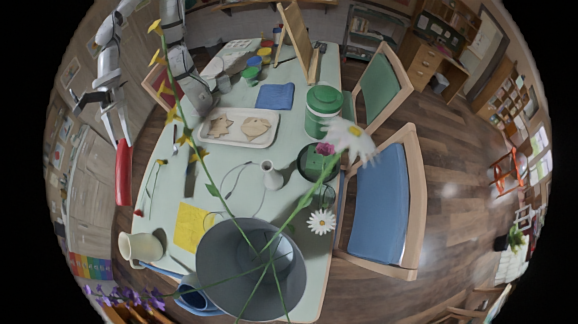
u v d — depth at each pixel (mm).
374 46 1878
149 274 779
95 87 107
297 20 541
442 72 1703
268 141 551
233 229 269
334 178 517
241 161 541
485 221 939
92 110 560
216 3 1405
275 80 725
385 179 462
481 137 1551
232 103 662
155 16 921
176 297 108
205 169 161
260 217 461
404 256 278
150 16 838
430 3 801
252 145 543
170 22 263
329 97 418
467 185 1199
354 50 1819
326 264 398
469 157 1370
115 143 229
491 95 1222
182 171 519
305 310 327
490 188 1133
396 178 416
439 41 1264
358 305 808
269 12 1643
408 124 405
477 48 1669
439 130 1538
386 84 646
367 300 822
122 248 224
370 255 393
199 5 1380
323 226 248
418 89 1818
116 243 814
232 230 269
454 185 1214
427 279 819
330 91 429
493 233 806
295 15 517
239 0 1343
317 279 377
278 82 718
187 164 532
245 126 585
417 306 694
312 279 377
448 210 1100
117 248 787
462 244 898
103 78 120
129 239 241
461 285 641
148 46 1106
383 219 409
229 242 288
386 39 1578
